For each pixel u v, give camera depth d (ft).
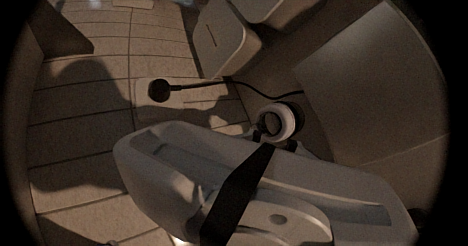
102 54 0.598
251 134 0.419
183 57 0.977
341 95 0.431
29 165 0.219
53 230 0.198
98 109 0.518
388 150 0.294
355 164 0.409
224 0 0.609
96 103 0.518
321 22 0.518
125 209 0.442
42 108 0.319
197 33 0.907
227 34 0.656
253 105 1.061
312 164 0.238
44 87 0.337
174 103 0.706
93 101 0.510
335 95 0.452
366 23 0.268
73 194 0.327
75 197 0.328
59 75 0.404
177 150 0.255
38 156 0.263
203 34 0.843
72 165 0.367
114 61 0.638
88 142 0.446
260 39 0.736
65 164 0.346
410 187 0.256
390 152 0.287
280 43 0.758
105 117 0.531
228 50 0.677
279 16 0.505
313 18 0.543
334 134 0.480
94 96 0.519
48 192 0.250
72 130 0.409
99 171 0.438
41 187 0.234
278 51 0.786
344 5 0.385
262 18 0.467
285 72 0.785
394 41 0.208
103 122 0.518
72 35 0.385
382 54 0.261
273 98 0.871
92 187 0.393
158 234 0.471
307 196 0.170
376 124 0.331
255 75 0.985
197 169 0.212
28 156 0.225
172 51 0.933
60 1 0.397
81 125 0.444
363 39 0.301
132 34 0.771
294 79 0.747
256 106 1.038
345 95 0.418
